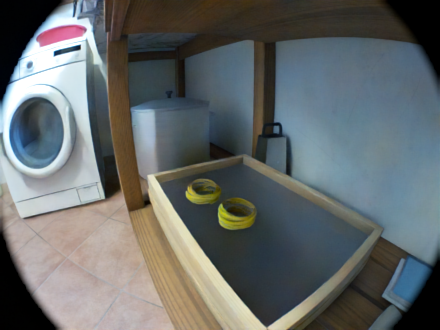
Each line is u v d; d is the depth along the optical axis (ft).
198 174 2.010
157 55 4.228
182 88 4.813
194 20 1.241
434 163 0.947
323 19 0.989
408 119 1.108
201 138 2.532
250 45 2.549
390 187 1.368
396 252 1.213
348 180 1.778
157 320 1.390
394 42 0.985
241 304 0.692
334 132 1.824
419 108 0.989
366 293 0.956
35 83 1.883
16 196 2.124
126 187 1.831
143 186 2.427
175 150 2.352
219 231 1.243
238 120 3.232
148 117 2.181
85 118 2.583
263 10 1.014
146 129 2.248
